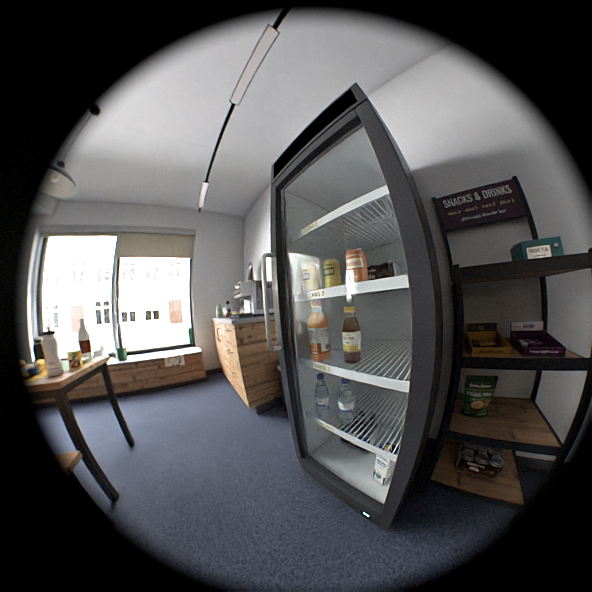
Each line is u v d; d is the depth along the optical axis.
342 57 0.362
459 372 0.356
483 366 0.299
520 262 0.213
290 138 1.144
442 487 0.305
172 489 0.355
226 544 0.193
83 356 0.393
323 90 0.636
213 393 1.540
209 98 0.528
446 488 0.292
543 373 0.258
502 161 0.286
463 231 0.524
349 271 0.464
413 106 0.478
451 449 0.463
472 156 0.381
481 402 0.354
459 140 0.393
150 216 1.479
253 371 1.252
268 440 0.898
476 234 0.479
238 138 1.018
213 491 0.427
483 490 0.203
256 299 1.490
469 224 0.475
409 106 0.495
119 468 0.307
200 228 2.085
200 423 0.979
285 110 0.808
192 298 2.070
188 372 1.685
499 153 0.280
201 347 2.076
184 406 1.175
